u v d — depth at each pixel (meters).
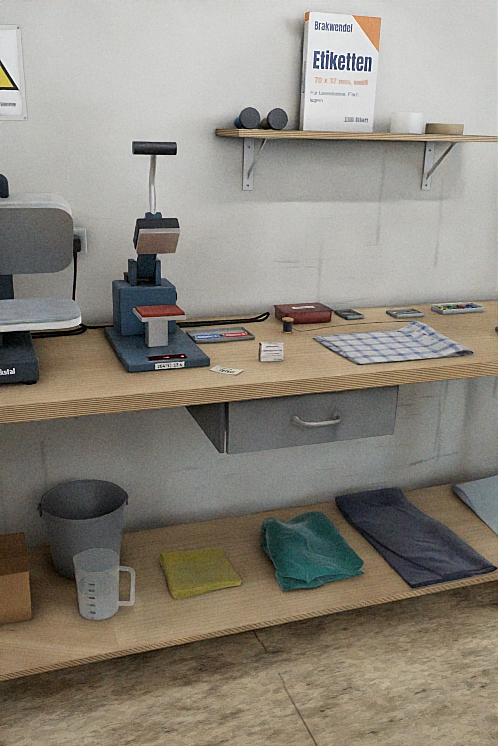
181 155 2.055
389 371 1.779
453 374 1.845
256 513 2.470
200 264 2.174
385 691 1.982
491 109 2.327
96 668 2.036
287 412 1.756
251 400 1.713
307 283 2.309
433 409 2.631
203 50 1.986
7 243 1.697
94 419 2.220
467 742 1.825
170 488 2.381
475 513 2.509
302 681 2.010
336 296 2.357
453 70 2.242
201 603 2.000
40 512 2.057
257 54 2.036
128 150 2.005
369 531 2.350
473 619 2.284
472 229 2.445
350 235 2.305
